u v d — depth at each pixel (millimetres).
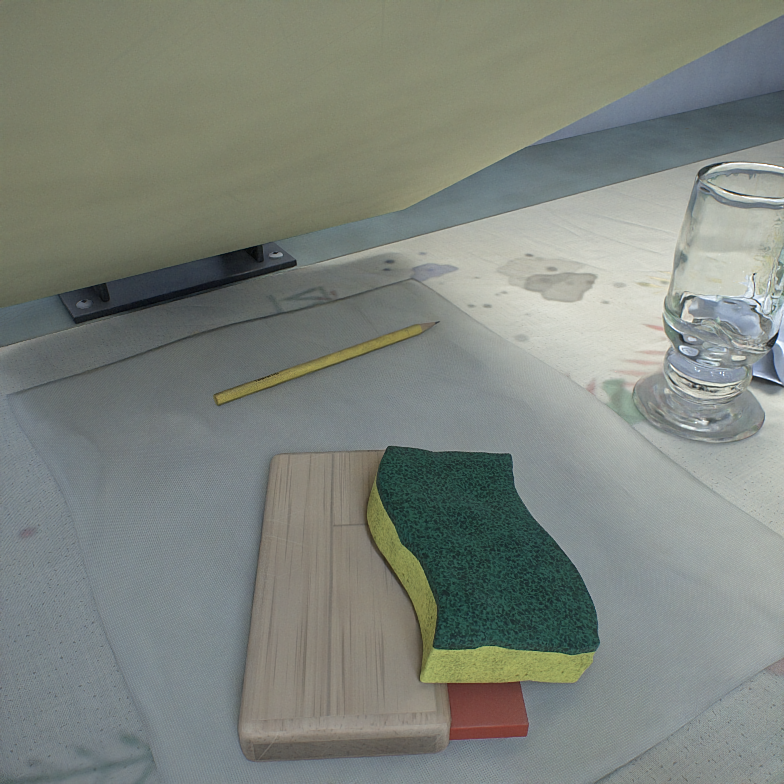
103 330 550
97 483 415
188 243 455
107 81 176
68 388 489
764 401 475
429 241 675
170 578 360
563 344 532
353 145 324
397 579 329
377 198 509
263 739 274
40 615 344
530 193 780
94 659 325
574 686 312
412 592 313
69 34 148
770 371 501
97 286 577
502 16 215
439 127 340
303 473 386
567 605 297
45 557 372
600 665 320
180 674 318
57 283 456
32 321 570
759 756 289
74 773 284
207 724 299
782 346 477
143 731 298
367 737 276
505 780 281
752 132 948
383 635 305
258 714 278
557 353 522
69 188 257
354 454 398
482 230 694
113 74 173
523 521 332
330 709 279
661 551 373
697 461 429
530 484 413
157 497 406
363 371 504
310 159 325
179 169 276
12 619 342
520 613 289
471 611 283
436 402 475
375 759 288
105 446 441
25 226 291
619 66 327
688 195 763
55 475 420
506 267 631
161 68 178
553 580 307
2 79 159
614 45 288
